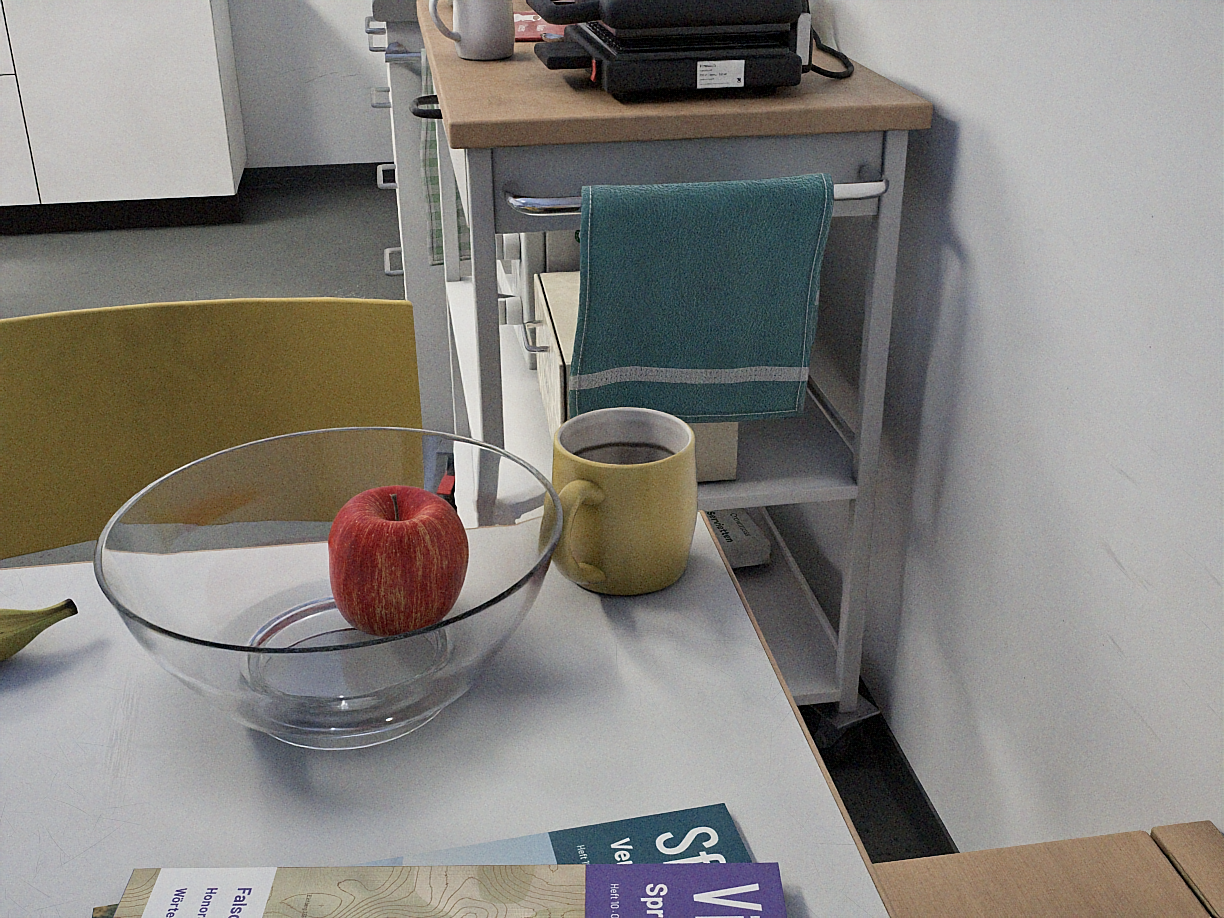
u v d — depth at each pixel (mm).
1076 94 1175
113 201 4040
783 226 1370
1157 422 1088
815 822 630
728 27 1399
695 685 727
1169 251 1052
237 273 3696
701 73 1402
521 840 613
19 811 639
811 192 1357
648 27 1378
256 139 4438
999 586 1410
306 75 4377
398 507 733
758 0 1385
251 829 627
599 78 1414
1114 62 1110
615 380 1409
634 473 766
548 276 1798
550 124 1349
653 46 1406
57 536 1153
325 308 1128
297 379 1152
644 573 797
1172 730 1101
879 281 1502
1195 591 1052
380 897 575
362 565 700
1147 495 1111
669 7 1369
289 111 4417
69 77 3814
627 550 785
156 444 1161
